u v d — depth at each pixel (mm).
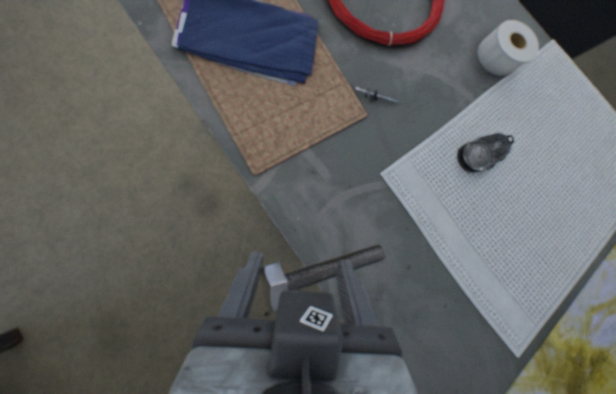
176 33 509
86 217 1139
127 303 1096
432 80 607
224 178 1279
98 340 1051
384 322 469
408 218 521
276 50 533
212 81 507
